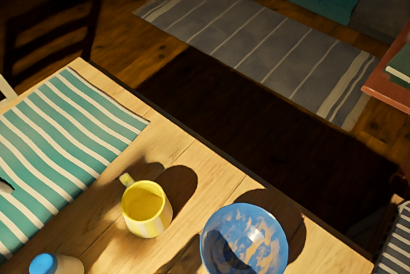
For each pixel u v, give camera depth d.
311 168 1.529
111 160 0.672
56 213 0.601
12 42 2.012
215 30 2.115
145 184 0.567
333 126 1.679
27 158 0.672
